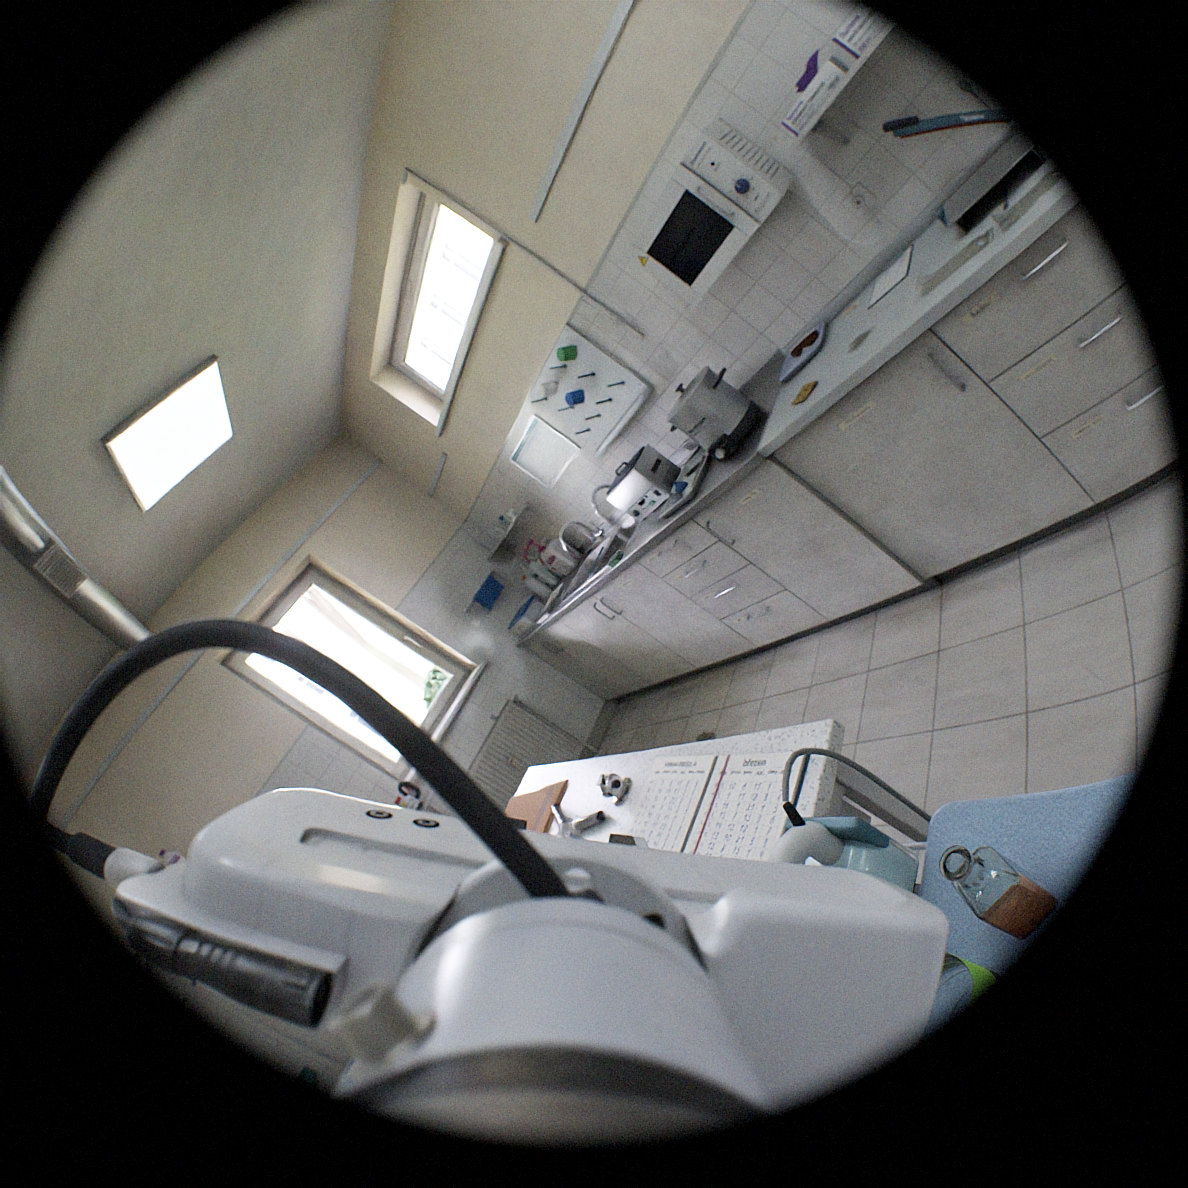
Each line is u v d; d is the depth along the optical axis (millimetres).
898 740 1624
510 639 3855
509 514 3541
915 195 1475
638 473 2359
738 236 1582
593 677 3708
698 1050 52
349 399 3613
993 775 1264
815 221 1669
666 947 79
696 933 107
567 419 2836
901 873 464
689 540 2200
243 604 3208
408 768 3400
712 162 1467
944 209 1297
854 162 1488
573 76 1637
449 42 1686
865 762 1688
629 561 2451
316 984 85
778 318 1975
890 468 1574
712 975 100
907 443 1489
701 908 128
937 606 1821
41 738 2401
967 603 1702
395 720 97
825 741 715
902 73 1242
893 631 1951
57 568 1624
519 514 3501
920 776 1468
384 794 3115
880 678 1865
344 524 3708
